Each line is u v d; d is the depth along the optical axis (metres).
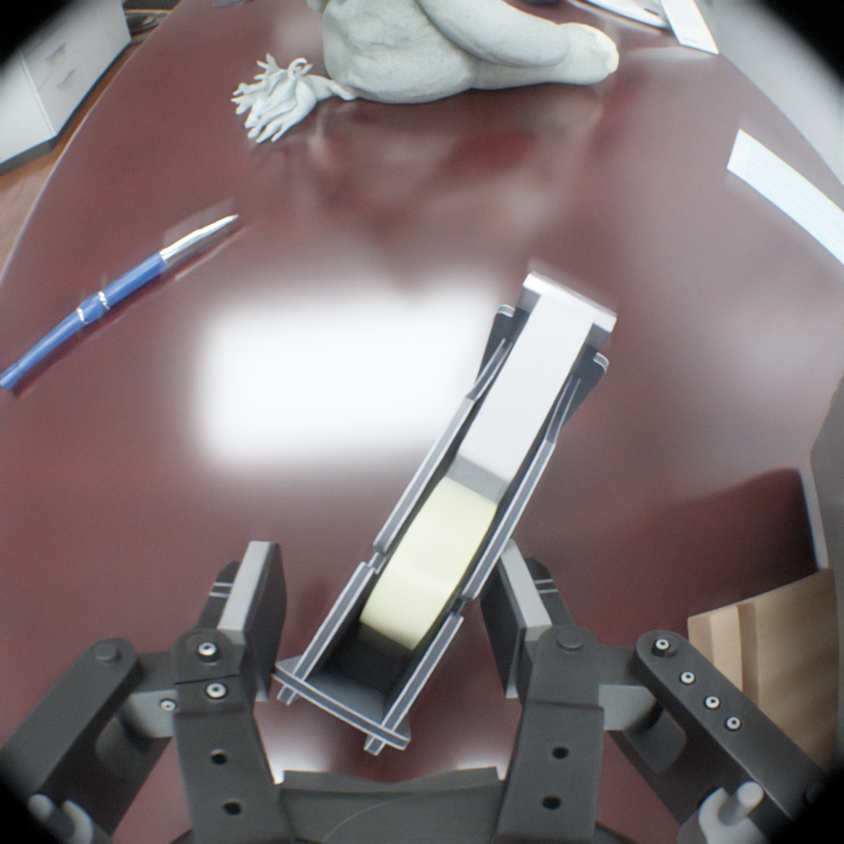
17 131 1.249
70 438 0.178
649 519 0.175
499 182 0.241
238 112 0.256
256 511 0.172
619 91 0.301
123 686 0.067
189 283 0.209
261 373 0.192
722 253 0.234
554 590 0.109
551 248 0.223
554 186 0.242
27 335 0.197
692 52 0.382
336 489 0.176
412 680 0.101
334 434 0.184
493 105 0.274
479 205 0.232
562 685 0.074
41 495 0.167
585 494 0.179
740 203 0.257
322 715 0.145
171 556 0.163
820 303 0.229
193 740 0.054
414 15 0.199
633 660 0.080
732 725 0.057
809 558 0.169
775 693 0.131
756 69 0.873
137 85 0.297
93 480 0.172
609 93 0.297
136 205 0.231
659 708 0.078
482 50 0.217
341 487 0.176
